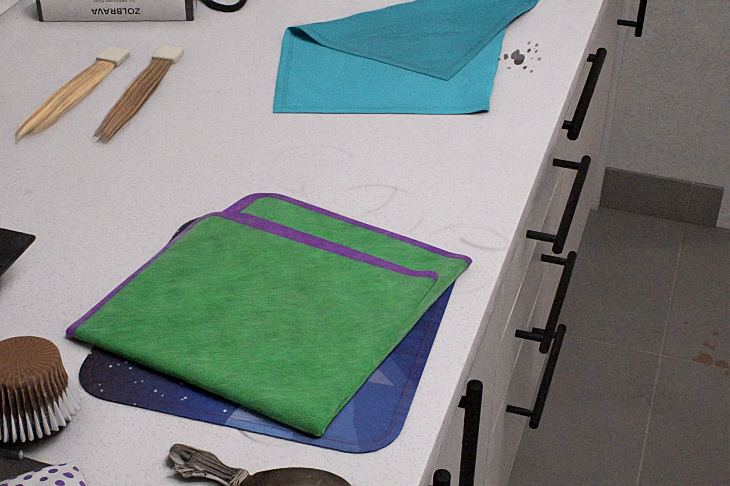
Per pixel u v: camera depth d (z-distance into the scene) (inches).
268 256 33.34
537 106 41.28
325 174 37.59
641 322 88.11
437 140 39.35
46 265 33.58
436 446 28.55
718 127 93.19
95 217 35.52
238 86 42.21
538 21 46.79
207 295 31.89
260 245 33.76
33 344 28.04
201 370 29.25
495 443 56.60
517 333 55.44
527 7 47.48
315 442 27.99
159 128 39.78
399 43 44.81
